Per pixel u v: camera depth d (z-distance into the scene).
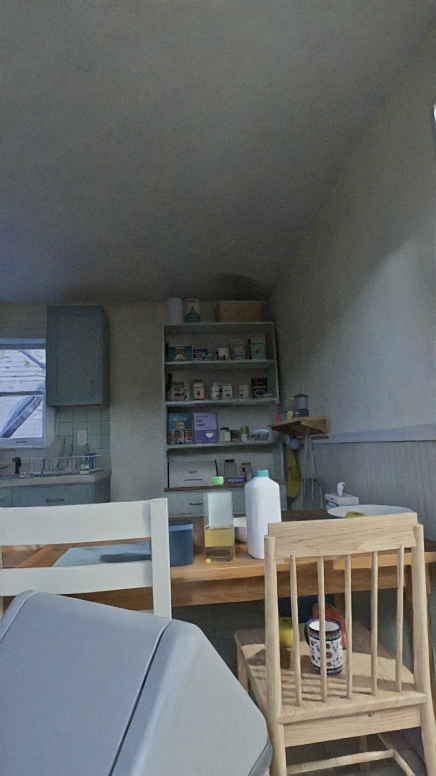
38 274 2.778
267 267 2.834
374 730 0.943
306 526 0.936
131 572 0.883
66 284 2.965
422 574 0.970
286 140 1.648
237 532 1.264
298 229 2.345
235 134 1.604
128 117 1.498
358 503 1.657
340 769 1.314
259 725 0.579
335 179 1.909
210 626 2.394
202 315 3.403
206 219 2.197
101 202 2.004
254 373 3.350
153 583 0.879
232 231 2.333
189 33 1.203
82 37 1.201
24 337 3.220
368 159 1.610
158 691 0.438
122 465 3.164
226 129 1.576
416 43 1.266
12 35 1.186
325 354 2.150
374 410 1.625
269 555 0.920
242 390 3.079
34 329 3.234
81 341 2.956
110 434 3.189
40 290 3.053
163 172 1.806
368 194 1.619
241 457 3.240
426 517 1.299
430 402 1.259
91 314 2.984
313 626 1.134
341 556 1.095
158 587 0.879
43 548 1.211
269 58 1.293
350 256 1.804
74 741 0.435
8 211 2.043
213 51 1.262
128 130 1.559
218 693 0.499
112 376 3.256
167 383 3.222
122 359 3.283
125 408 3.230
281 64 1.315
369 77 1.378
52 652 0.527
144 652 0.476
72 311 2.973
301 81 1.381
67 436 3.152
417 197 1.294
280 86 1.397
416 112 1.285
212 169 1.801
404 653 1.457
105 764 0.407
